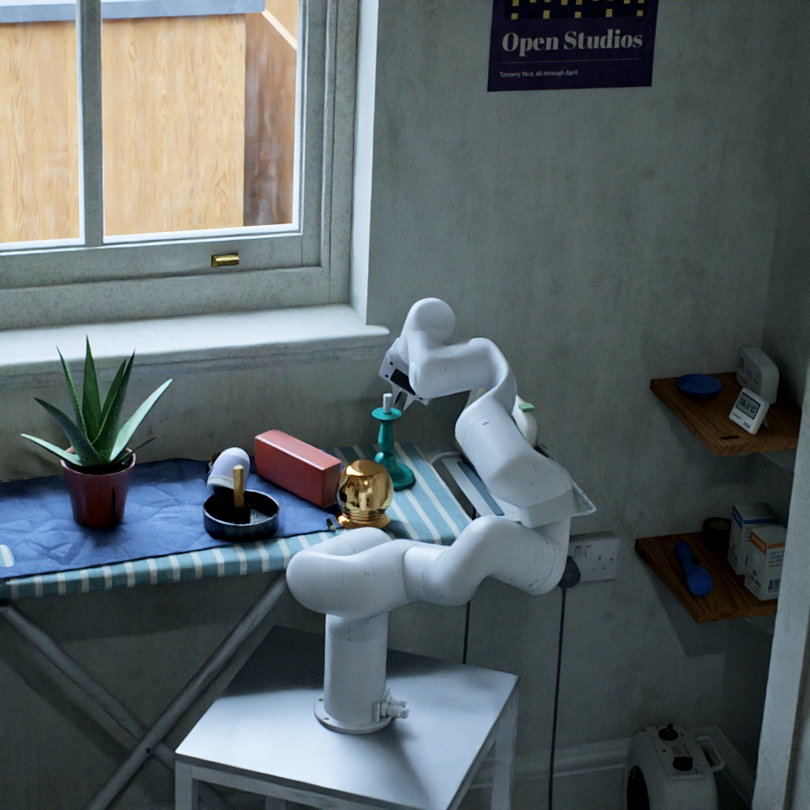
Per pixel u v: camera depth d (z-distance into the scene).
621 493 4.228
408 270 3.904
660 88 3.903
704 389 4.091
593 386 4.112
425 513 3.729
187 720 4.151
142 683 4.089
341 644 3.427
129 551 3.563
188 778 3.417
